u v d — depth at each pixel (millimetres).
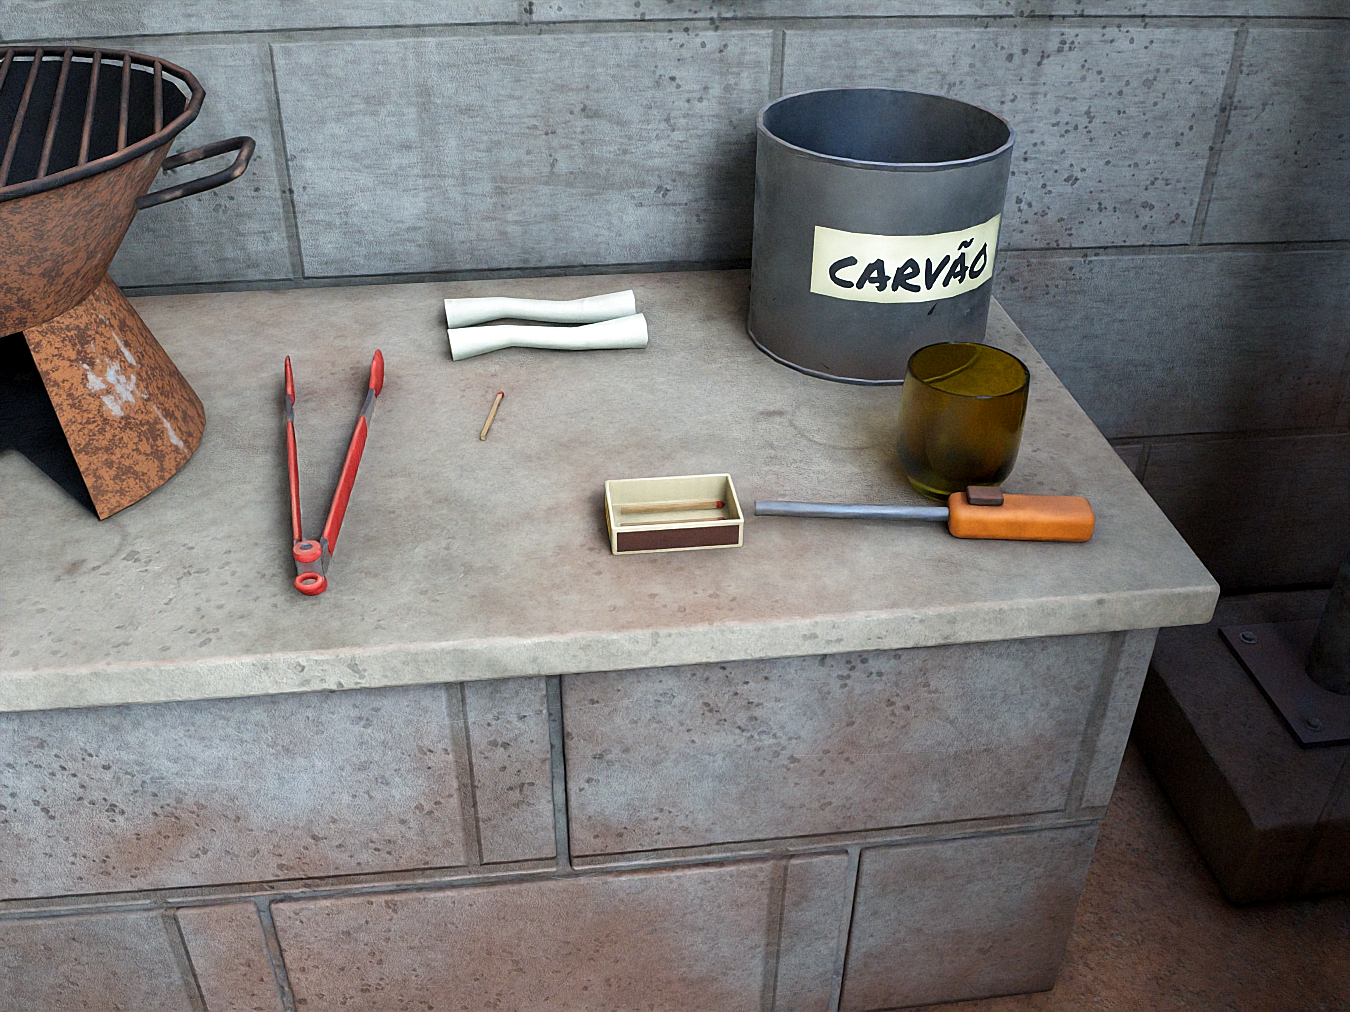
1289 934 1062
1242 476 1357
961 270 931
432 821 812
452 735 774
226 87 1009
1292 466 1358
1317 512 1399
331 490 836
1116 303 1221
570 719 778
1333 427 1337
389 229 1091
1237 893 1067
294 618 726
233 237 1077
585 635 719
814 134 1037
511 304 1035
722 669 772
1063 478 859
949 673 798
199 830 791
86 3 961
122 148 697
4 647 700
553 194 1093
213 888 821
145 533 793
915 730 821
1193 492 1360
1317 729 1103
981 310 978
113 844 789
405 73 1022
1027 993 1003
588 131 1067
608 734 789
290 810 791
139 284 1088
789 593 751
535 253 1120
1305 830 1029
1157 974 1030
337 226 1084
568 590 751
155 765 758
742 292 1102
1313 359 1286
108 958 848
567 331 992
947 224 903
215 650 701
